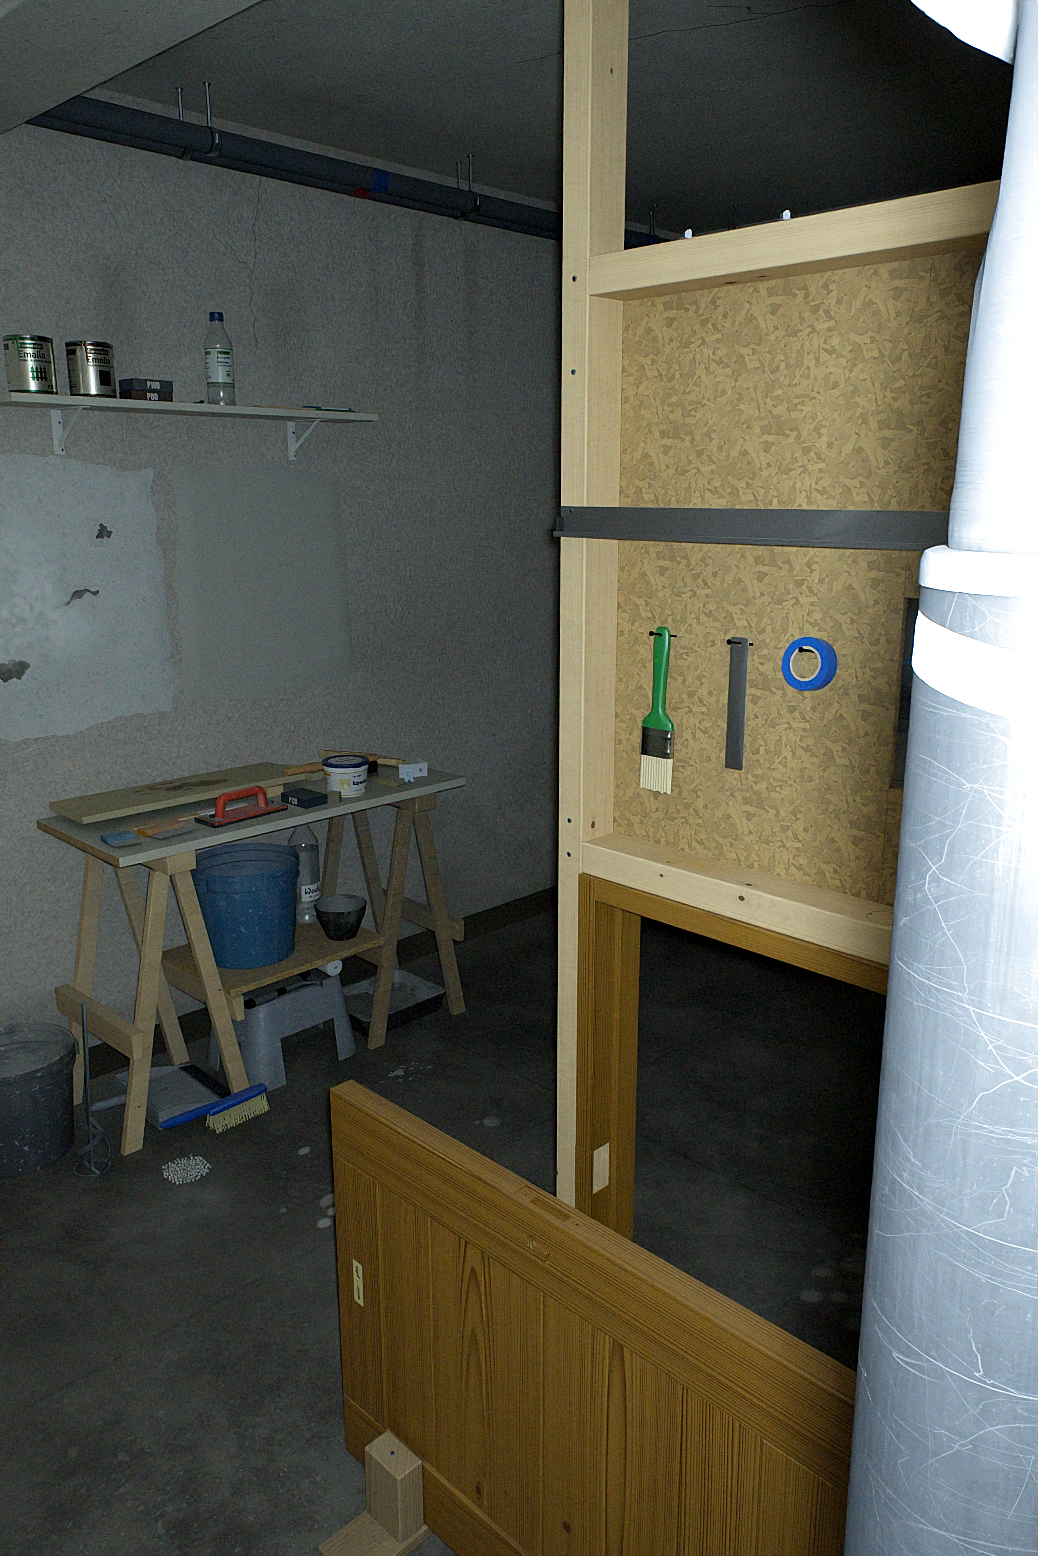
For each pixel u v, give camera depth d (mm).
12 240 2514
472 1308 1519
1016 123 168
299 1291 2204
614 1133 1717
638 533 1437
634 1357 1311
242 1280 2235
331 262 3081
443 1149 1512
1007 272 172
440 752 3665
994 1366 200
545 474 3784
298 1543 1684
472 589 3642
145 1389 1968
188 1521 1720
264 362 2991
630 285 1384
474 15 2186
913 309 1220
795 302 1313
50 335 2603
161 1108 2846
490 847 3903
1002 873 182
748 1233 2374
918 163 3183
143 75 2509
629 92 2607
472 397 3507
